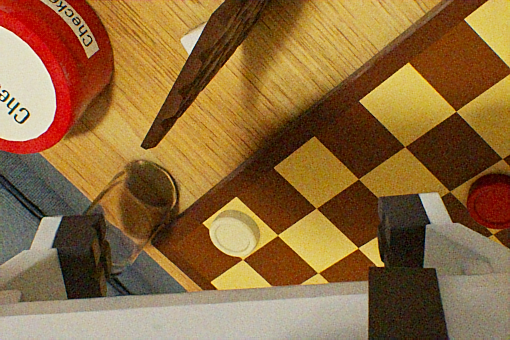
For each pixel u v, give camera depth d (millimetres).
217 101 444
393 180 420
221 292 153
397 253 189
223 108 445
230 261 492
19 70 412
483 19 356
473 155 396
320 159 428
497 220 402
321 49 405
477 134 389
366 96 397
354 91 398
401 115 397
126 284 721
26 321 147
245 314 145
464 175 404
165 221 509
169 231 495
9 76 417
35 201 698
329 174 431
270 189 450
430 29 367
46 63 404
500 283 149
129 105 466
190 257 502
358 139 413
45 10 411
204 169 474
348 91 399
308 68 414
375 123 404
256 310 146
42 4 413
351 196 435
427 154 404
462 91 379
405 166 413
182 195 492
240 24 333
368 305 141
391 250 188
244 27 361
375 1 381
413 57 378
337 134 415
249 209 464
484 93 376
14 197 685
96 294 192
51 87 412
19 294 168
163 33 431
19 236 691
